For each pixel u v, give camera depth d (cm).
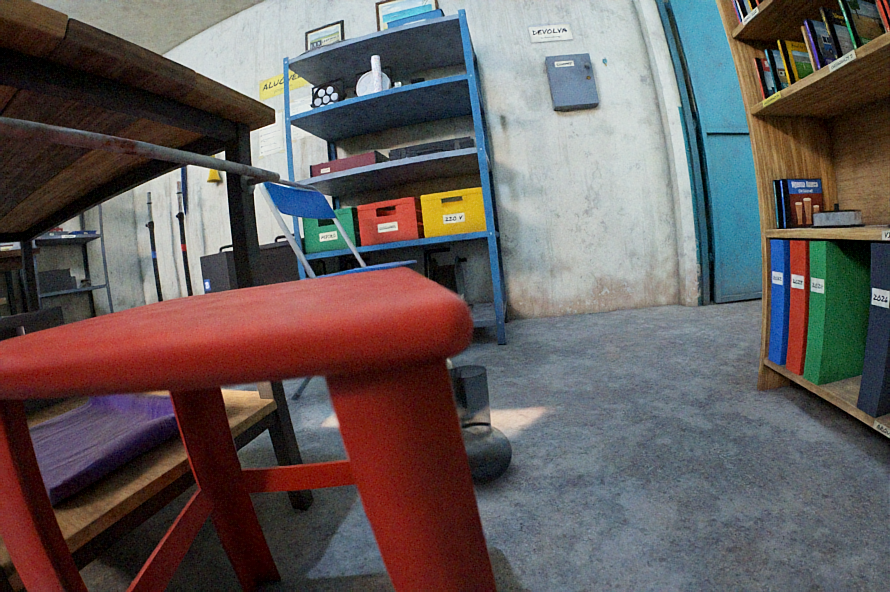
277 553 49.8
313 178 173.5
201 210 248.4
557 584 40.6
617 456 69.0
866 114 51.5
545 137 200.0
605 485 60.6
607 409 90.8
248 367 11.3
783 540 34.6
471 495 13.8
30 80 19.9
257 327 11.6
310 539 53.8
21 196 50.2
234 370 11.2
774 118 69.8
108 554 41.7
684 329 147.8
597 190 198.8
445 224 168.3
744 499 46.0
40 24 17.0
